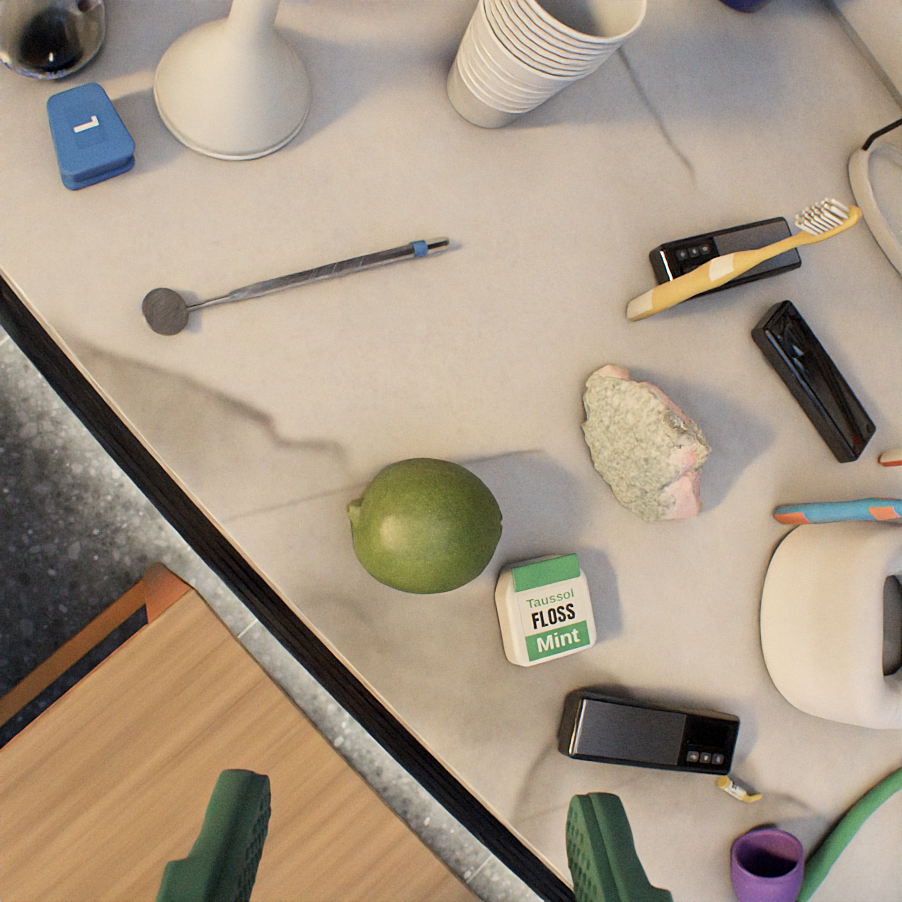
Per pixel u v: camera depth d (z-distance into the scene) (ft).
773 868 1.537
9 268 1.199
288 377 1.337
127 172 1.276
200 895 0.456
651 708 1.436
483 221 1.486
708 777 1.536
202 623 1.388
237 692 1.396
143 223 1.278
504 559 1.433
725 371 1.641
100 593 4.065
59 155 1.178
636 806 1.475
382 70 1.450
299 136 1.383
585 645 1.403
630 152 1.619
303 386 1.344
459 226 1.469
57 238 1.229
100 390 1.256
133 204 1.275
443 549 1.192
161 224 1.288
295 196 1.370
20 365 4.032
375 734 3.662
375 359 1.390
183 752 1.352
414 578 1.211
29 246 1.212
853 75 1.912
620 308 1.567
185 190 1.307
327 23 1.422
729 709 1.566
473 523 1.211
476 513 1.220
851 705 1.421
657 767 1.432
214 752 1.370
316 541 1.326
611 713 1.407
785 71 1.817
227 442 1.293
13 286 1.228
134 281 1.266
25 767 1.258
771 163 1.757
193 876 0.471
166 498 2.824
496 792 1.385
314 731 1.433
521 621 1.368
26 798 1.252
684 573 1.557
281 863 1.386
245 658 1.407
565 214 1.548
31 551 3.966
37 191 1.223
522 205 1.518
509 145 1.523
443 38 1.501
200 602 1.391
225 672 1.392
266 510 1.303
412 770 3.656
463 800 2.734
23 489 3.982
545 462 1.478
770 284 1.711
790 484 1.672
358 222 1.404
